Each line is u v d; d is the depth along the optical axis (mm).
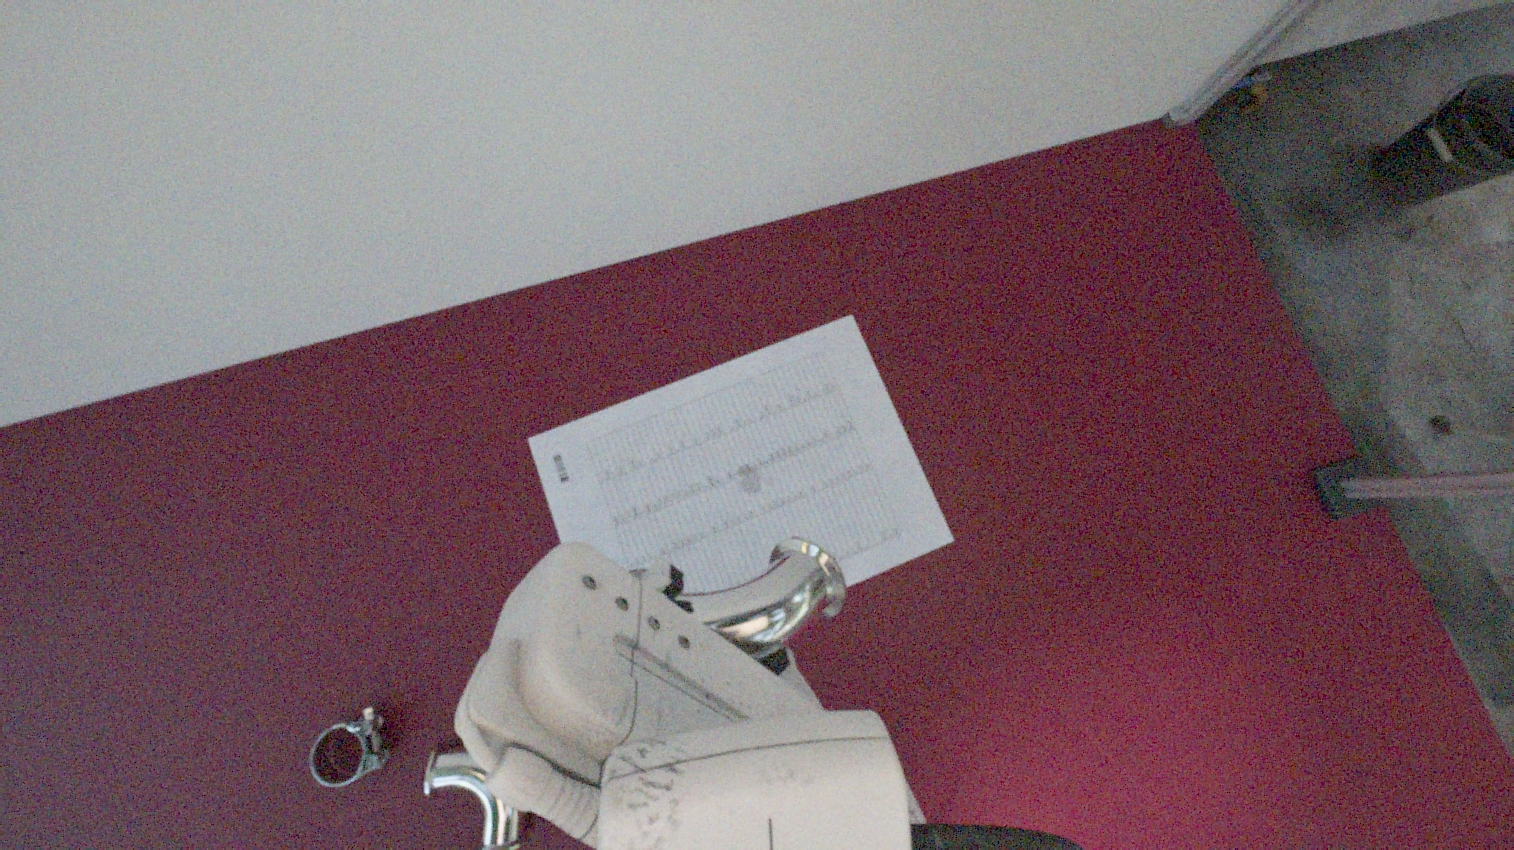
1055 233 721
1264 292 710
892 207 724
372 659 606
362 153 429
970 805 588
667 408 666
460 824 576
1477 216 1551
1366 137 1595
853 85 517
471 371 671
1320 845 586
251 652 605
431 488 643
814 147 592
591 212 586
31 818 570
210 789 578
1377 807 594
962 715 605
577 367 675
